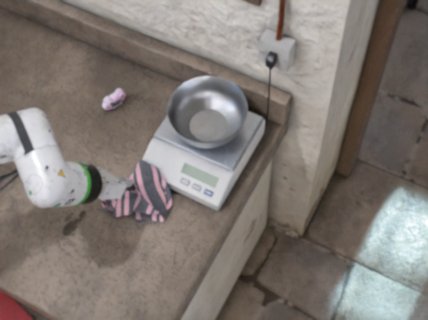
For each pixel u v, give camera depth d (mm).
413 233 2615
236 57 1864
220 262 2101
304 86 1814
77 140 1936
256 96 1882
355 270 2544
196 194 1785
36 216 1813
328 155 2321
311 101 1854
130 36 1990
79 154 1911
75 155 1910
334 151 2451
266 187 2304
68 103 2005
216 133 1818
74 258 1746
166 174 1813
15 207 1829
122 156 1903
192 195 1795
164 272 1718
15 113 1432
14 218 1811
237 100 1821
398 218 2650
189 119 1840
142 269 1724
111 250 1754
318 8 1542
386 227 2632
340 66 1736
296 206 2429
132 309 1670
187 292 1691
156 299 1681
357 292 2498
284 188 2361
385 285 2509
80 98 2014
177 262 1731
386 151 2813
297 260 2574
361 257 2571
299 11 1583
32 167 1400
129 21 1989
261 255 2589
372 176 2752
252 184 1859
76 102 2006
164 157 1821
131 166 1885
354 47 1828
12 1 2144
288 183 2315
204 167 1790
